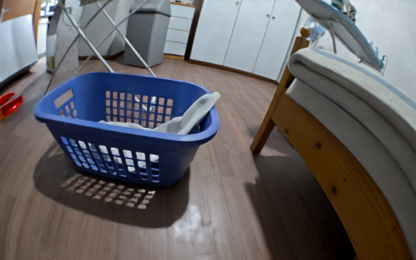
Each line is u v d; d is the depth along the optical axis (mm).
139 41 1314
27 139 365
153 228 348
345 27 517
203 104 466
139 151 332
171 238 339
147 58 1408
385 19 440
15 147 294
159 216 383
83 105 494
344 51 1132
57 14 700
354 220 206
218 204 465
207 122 415
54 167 358
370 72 198
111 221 320
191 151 369
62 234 215
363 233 166
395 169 130
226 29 1845
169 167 383
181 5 1659
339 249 331
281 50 2104
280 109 559
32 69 999
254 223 427
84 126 248
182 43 2010
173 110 617
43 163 342
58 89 335
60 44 863
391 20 366
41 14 918
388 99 138
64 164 389
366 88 183
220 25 1801
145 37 1287
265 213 465
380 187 152
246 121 991
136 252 277
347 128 264
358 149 227
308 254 333
